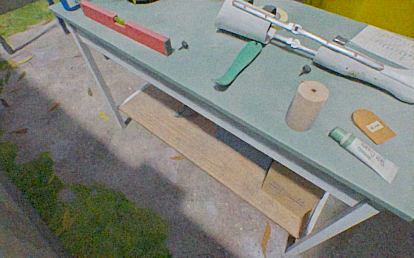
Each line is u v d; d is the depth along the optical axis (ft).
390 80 1.843
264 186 3.303
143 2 2.919
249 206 3.868
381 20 3.536
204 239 3.565
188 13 2.755
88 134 4.749
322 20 2.660
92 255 3.433
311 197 2.695
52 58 6.246
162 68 2.149
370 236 3.591
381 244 3.524
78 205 3.860
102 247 3.497
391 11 3.424
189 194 3.992
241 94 1.947
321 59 2.022
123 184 4.099
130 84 5.641
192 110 4.267
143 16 2.713
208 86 2.005
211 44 2.378
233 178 3.547
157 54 2.277
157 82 2.578
